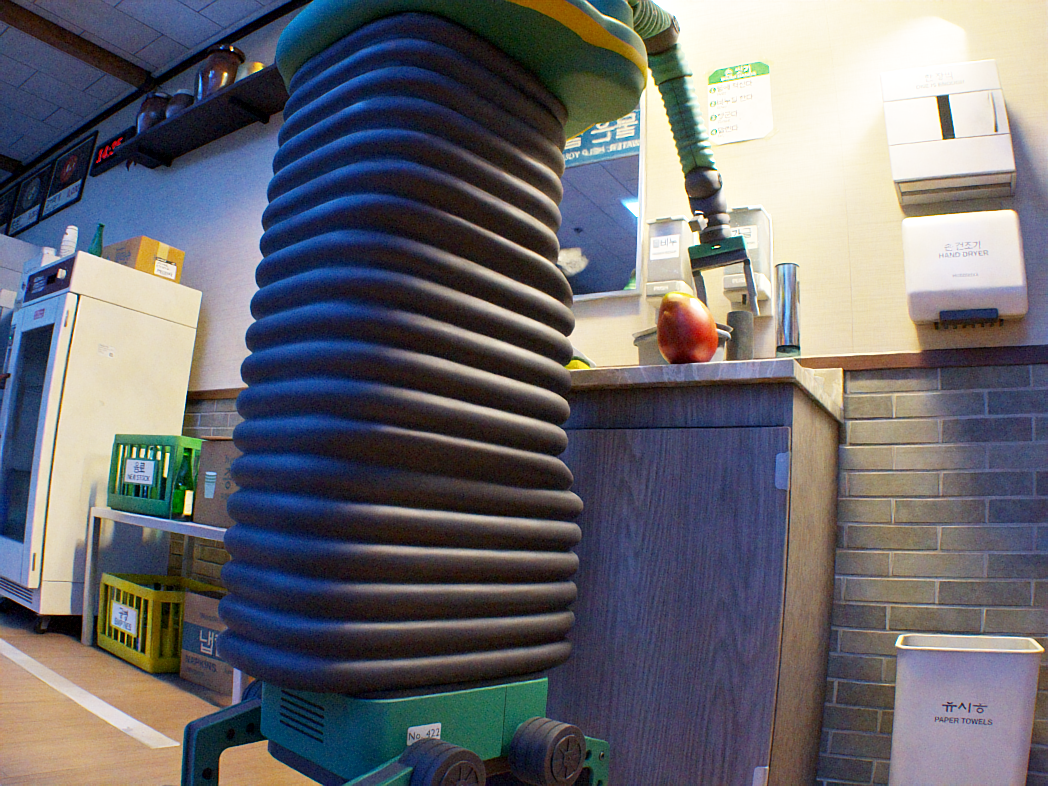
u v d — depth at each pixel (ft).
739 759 3.565
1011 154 4.369
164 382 8.734
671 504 4.055
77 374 7.730
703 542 3.918
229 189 9.818
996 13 4.897
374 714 2.630
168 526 6.555
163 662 6.605
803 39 5.778
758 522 3.782
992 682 3.590
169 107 10.120
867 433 5.015
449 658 2.904
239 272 9.259
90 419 7.856
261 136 9.667
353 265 2.763
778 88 5.833
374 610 2.667
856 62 5.492
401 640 2.721
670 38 4.354
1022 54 4.753
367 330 2.712
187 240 10.166
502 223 3.110
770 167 5.760
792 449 3.828
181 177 10.686
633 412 4.353
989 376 4.613
